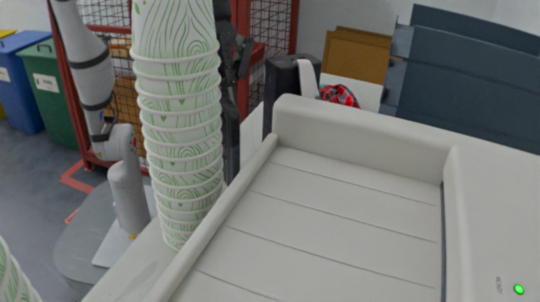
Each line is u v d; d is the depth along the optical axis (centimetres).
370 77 137.6
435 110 52.2
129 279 35.7
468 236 19.1
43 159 175.7
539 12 71.1
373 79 137.4
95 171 169.5
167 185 33.5
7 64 167.3
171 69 26.8
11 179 159.6
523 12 82.8
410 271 22.7
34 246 125.9
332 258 23.5
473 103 49.0
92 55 63.6
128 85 161.0
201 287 21.3
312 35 148.2
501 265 17.1
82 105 71.4
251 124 64.4
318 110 32.4
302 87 45.8
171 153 31.4
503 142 49.9
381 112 70.4
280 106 33.2
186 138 30.7
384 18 132.6
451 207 23.3
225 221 26.3
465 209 21.1
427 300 20.7
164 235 40.9
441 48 46.9
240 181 28.4
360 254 24.0
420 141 29.5
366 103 74.5
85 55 62.7
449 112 51.4
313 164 32.8
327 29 144.3
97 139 78.0
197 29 26.2
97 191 112.5
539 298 15.0
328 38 139.6
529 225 19.7
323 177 31.2
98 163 162.4
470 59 45.9
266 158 32.8
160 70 26.8
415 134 29.7
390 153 31.2
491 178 23.9
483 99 48.0
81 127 154.1
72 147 184.1
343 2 135.4
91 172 168.7
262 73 129.0
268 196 28.8
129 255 38.4
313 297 21.0
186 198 34.5
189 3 24.8
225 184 50.0
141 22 25.2
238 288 21.4
